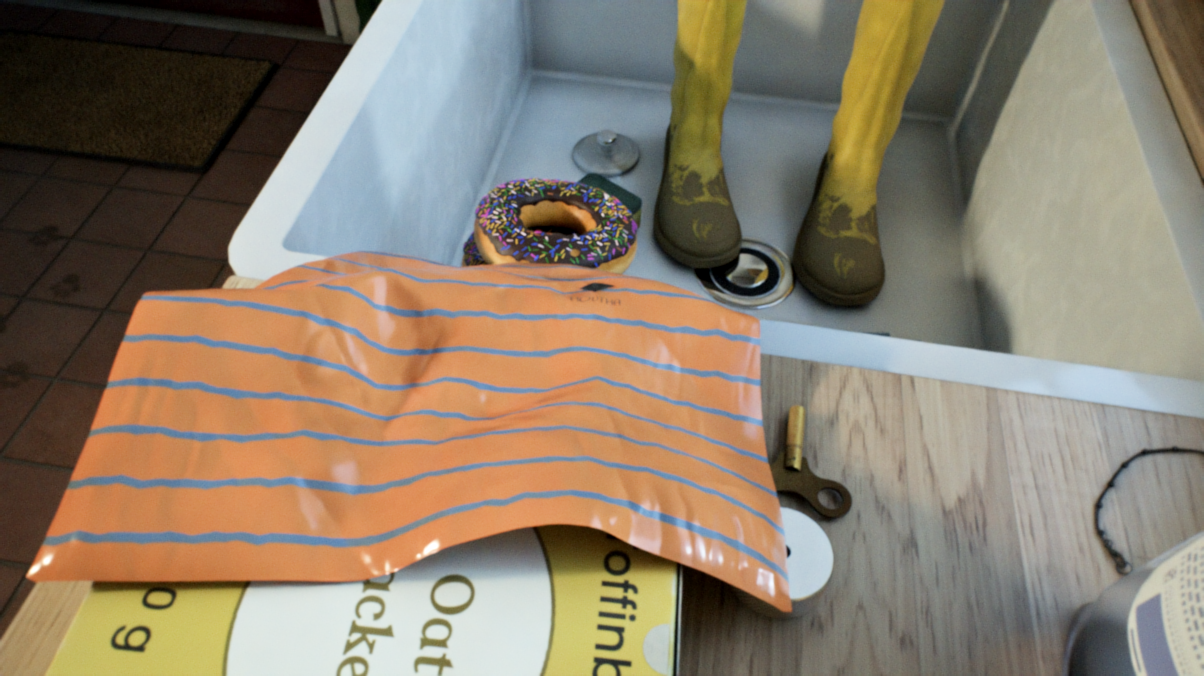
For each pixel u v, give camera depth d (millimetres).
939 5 680
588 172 879
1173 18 606
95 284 1656
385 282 387
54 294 1635
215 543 287
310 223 500
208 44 2176
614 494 293
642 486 302
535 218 577
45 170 1862
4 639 322
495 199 553
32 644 320
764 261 803
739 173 884
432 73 671
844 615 331
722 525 304
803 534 333
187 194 1822
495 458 309
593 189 585
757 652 322
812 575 322
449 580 290
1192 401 410
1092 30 627
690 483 313
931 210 852
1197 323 446
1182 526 358
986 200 790
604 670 272
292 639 277
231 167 1879
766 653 321
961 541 352
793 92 954
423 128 667
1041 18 730
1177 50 581
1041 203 666
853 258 754
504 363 370
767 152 906
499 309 389
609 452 314
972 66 894
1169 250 482
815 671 318
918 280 791
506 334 381
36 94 2020
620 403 351
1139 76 579
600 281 417
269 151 1915
